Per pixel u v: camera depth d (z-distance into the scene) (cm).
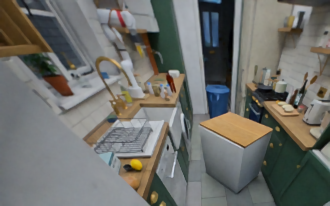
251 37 185.6
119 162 73.7
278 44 194.7
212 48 529.9
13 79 15.7
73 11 98.9
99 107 106.2
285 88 185.5
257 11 167.1
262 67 214.0
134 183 61.8
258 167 187.4
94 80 114.9
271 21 175.6
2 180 14.1
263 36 185.8
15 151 15.3
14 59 60.9
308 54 151.9
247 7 177.1
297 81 174.2
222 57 554.6
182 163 163.2
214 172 190.0
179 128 150.5
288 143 128.3
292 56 179.0
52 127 19.2
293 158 122.9
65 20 100.5
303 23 155.6
